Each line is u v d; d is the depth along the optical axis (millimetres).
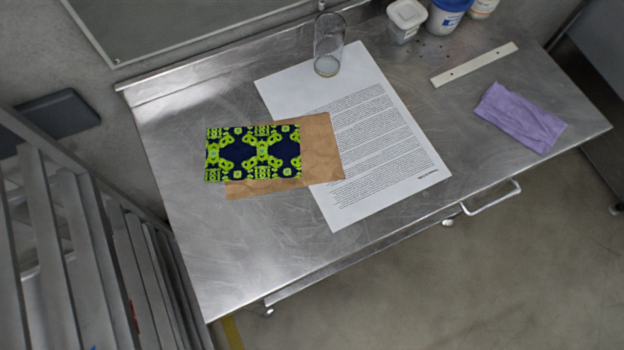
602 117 885
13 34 648
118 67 780
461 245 1658
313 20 901
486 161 840
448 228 1686
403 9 914
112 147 1016
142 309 966
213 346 1331
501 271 1617
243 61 915
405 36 932
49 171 989
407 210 796
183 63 849
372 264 1623
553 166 1805
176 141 853
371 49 956
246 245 765
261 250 761
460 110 890
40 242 678
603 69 1599
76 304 1203
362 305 1560
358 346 1501
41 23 652
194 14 750
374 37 970
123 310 766
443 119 880
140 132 861
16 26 639
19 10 619
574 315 1553
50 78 752
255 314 1543
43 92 773
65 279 654
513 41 968
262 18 857
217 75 917
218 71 907
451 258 1636
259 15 825
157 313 1079
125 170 1134
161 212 1490
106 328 740
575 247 1659
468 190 814
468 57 948
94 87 817
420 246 1654
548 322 1542
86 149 977
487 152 849
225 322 1530
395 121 876
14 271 539
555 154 849
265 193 805
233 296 727
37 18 642
